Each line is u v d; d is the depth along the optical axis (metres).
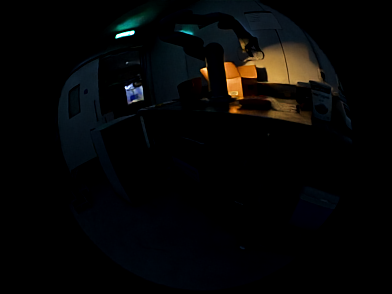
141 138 1.247
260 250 0.567
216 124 0.427
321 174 0.423
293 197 0.716
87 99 1.362
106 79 3.875
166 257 0.600
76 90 1.116
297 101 0.465
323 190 0.327
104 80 3.855
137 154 1.202
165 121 0.698
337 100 0.199
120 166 1.004
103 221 0.815
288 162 0.840
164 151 2.350
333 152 0.526
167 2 0.685
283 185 0.868
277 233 0.500
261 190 0.395
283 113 0.301
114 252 0.464
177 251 0.668
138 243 0.690
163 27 0.394
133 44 1.602
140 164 1.239
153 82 2.214
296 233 0.422
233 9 0.614
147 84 2.110
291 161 0.825
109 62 2.493
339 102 0.174
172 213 1.056
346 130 0.133
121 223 0.871
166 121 0.694
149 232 0.831
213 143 0.466
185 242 0.755
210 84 0.614
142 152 1.266
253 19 0.580
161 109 0.680
